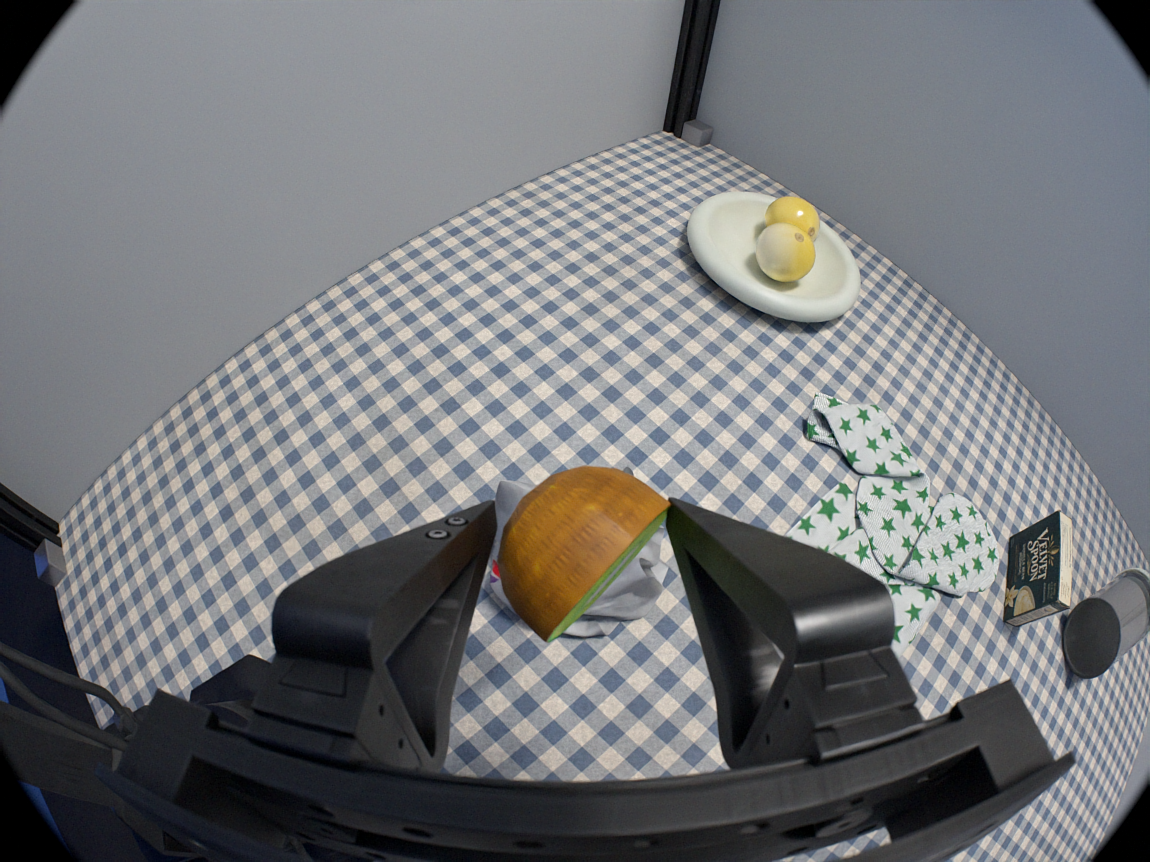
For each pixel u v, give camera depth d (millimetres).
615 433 469
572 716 344
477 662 360
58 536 345
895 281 629
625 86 639
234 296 441
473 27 410
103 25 126
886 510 428
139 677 298
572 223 620
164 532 378
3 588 870
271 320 505
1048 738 299
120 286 311
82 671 278
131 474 402
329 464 433
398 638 77
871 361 541
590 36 520
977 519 437
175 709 52
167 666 312
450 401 475
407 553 95
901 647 363
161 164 274
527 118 572
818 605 69
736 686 95
